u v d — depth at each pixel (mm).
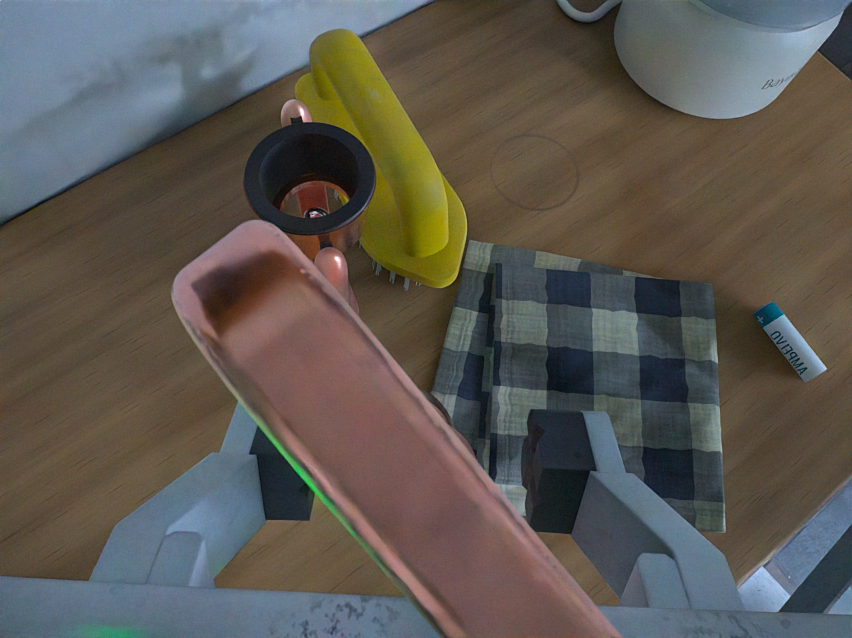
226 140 427
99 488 343
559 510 120
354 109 342
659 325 392
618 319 392
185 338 376
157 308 382
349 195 222
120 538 96
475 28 476
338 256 192
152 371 368
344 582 334
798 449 374
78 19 329
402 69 458
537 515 121
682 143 449
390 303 392
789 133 458
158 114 411
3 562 327
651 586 94
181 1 358
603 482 111
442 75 458
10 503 337
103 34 344
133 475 346
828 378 391
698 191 435
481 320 389
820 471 370
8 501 338
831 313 407
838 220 434
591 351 383
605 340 387
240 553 336
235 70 422
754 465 369
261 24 405
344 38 356
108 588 82
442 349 381
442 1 483
